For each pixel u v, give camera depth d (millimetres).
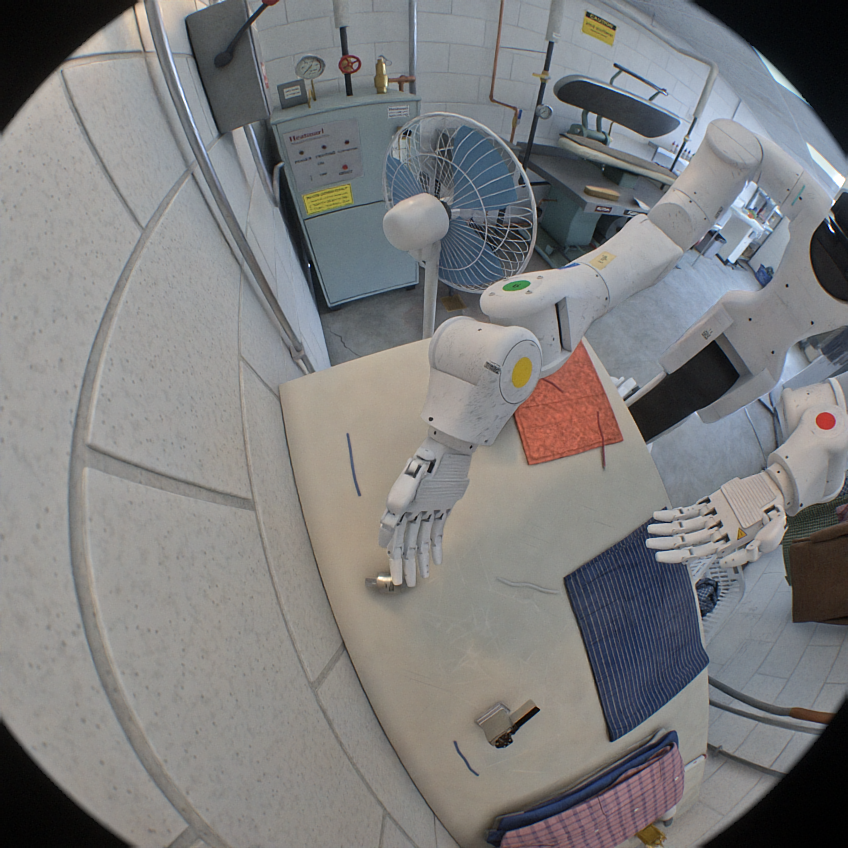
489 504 409
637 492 409
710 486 1253
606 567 361
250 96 254
